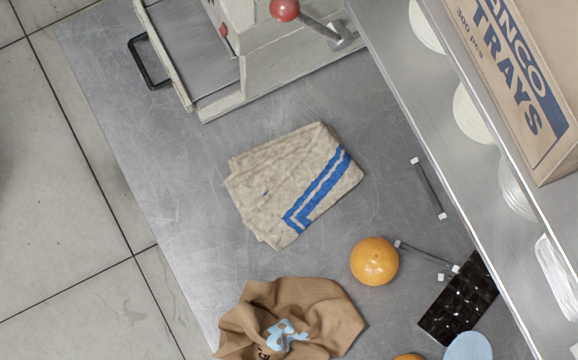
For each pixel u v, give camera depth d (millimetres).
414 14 1631
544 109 1184
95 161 2998
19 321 2932
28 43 3048
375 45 1656
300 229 2078
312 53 2031
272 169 2081
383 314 2070
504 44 1211
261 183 2077
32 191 2985
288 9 1669
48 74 3035
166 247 2087
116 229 2970
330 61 2119
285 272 2081
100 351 2921
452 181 1625
